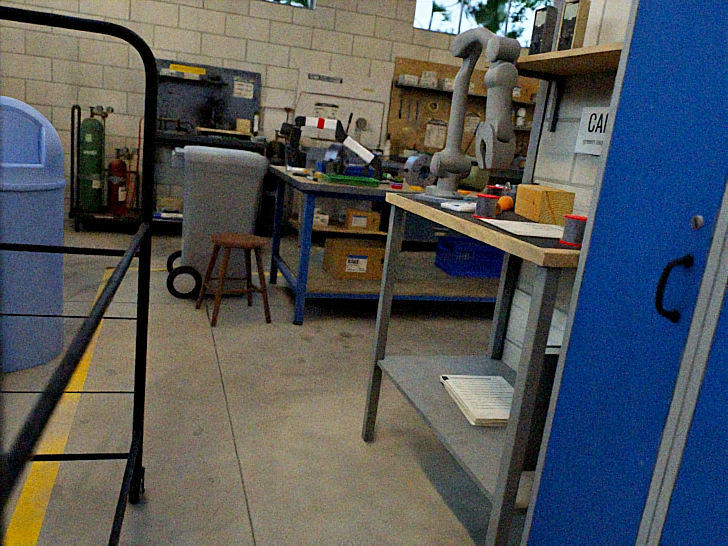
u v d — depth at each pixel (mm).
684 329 920
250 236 3322
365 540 1626
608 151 1096
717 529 852
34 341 2403
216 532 1589
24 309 2341
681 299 928
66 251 1492
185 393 2352
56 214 2398
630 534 1005
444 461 2075
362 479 1910
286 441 2085
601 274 1098
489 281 3991
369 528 1677
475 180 3707
